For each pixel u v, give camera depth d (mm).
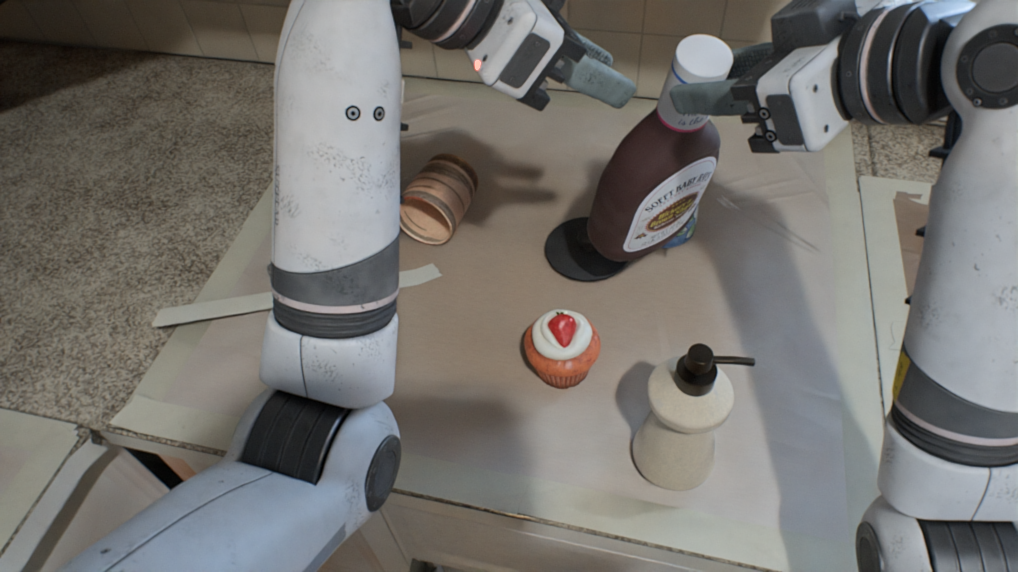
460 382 715
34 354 771
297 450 408
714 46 494
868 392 681
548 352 658
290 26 365
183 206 911
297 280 392
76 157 989
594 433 670
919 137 915
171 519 329
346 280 392
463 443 671
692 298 766
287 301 400
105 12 1114
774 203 852
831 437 654
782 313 747
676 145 546
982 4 318
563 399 696
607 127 962
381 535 863
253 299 776
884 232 811
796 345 720
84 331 788
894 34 358
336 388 412
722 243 815
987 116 323
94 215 910
